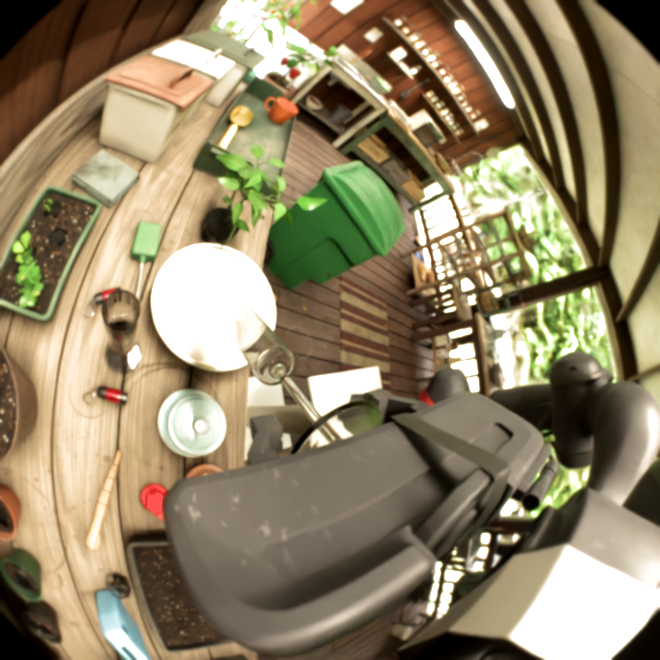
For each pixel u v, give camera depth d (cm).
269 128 74.7
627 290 126.3
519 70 96.3
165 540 28.3
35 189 23.4
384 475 9.5
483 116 237.8
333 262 146.6
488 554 191.3
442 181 313.5
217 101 57.8
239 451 47.2
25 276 18.8
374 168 307.6
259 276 51.0
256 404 141.2
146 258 40.5
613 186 81.3
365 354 218.1
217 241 50.2
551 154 168.0
